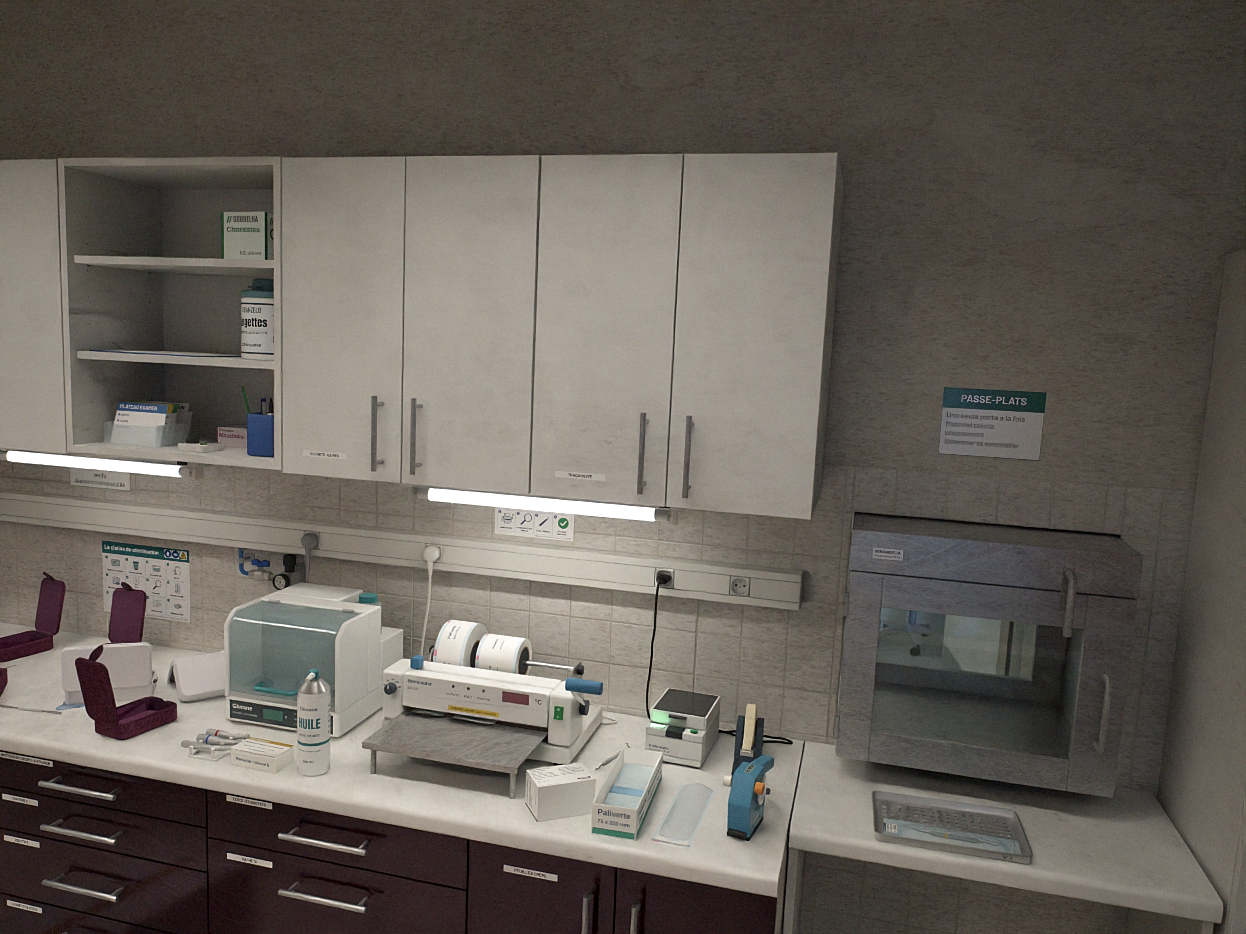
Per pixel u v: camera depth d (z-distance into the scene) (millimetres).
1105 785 1887
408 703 2111
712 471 1888
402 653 2384
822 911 2280
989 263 2023
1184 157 1906
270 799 1910
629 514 2020
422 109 2318
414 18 2297
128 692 2293
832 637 2196
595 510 2039
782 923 1914
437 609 2458
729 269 1833
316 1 2358
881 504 2133
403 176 1988
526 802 1862
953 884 2190
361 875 1910
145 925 2073
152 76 2505
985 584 1906
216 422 2544
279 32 2394
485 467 2015
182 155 2509
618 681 2349
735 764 2071
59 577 2771
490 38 2253
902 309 2080
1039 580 1875
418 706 2105
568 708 2010
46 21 2571
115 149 2561
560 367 1946
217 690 2317
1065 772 1904
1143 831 1874
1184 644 1955
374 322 2044
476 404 2004
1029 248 2000
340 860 1919
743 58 2107
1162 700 2027
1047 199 1980
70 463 2392
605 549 2318
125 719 2173
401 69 2320
